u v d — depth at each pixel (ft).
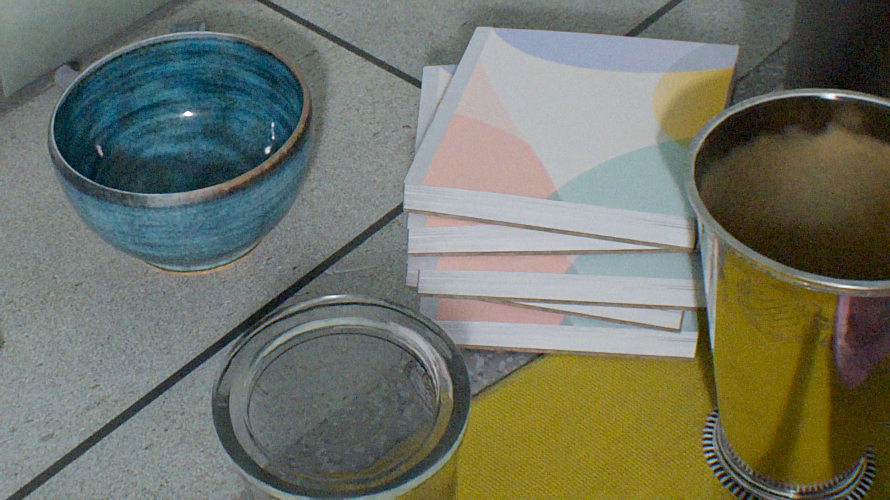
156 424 1.816
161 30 2.493
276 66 2.047
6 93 2.390
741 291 1.411
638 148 1.702
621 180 1.664
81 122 2.068
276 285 1.982
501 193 1.687
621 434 1.722
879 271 1.572
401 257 1.997
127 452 1.786
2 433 1.833
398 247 2.013
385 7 2.470
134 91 2.129
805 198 1.583
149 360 1.901
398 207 2.076
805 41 1.822
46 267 2.062
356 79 2.322
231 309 1.956
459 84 1.869
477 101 1.833
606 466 1.689
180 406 1.834
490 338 1.832
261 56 2.066
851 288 1.304
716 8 2.361
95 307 1.989
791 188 1.578
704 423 1.720
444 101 1.848
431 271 1.761
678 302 1.702
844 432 1.504
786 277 1.329
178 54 2.119
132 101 2.133
